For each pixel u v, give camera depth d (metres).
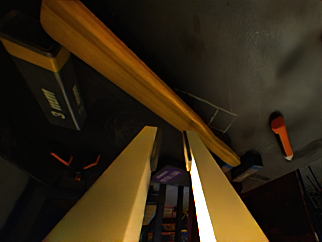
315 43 0.139
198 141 0.070
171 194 3.585
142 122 0.216
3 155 0.201
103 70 0.111
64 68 0.127
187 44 0.133
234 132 0.252
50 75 0.121
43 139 0.235
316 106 0.211
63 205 0.523
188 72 0.156
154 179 0.371
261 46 0.139
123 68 0.111
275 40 0.135
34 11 0.108
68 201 0.482
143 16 0.115
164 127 0.229
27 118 0.196
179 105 0.148
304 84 0.178
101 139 0.245
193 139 0.070
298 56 0.149
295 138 0.281
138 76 0.117
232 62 0.150
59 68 0.121
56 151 0.238
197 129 0.179
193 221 0.560
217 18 0.119
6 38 0.099
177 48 0.136
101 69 0.111
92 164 0.275
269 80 0.170
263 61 0.151
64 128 0.216
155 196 0.591
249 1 0.111
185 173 0.350
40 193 0.421
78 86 0.156
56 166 0.315
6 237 0.388
